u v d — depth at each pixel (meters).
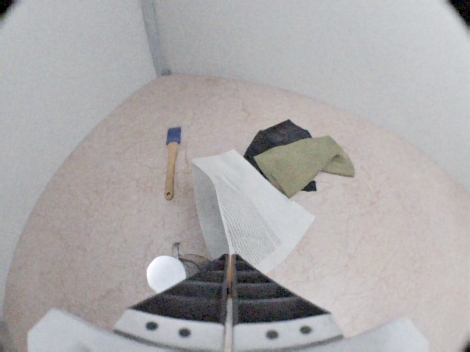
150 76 0.627
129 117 0.488
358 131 0.446
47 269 0.224
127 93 0.559
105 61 0.395
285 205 0.317
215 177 0.264
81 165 0.386
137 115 0.490
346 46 0.331
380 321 0.179
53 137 0.335
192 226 0.300
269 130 0.426
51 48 0.188
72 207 0.315
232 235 0.241
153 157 0.387
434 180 0.347
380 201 0.316
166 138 0.421
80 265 0.246
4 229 0.187
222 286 0.078
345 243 0.273
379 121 0.459
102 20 0.280
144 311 0.056
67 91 0.321
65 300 0.198
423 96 0.279
